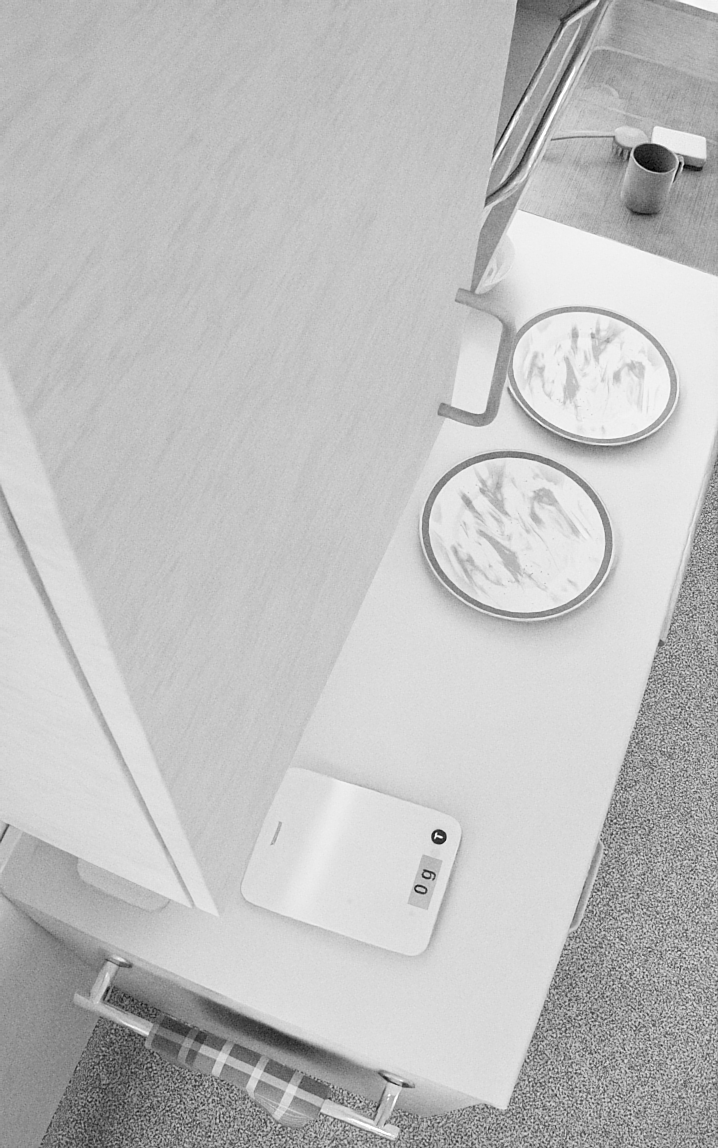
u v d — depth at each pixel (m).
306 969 1.187
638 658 1.390
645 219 1.816
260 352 0.381
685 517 1.496
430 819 1.260
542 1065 1.963
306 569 0.586
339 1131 1.891
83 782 0.514
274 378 0.408
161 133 0.247
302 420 0.469
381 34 0.375
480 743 1.327
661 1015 2.014
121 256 0.253
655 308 1.683
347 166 0.397
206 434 0.357
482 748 1.324
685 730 2.306
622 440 1.532
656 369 1.606
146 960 1.183
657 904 2.122
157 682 0.400
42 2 0.182
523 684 1.366
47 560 0.300
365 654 1.378
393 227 0.500
